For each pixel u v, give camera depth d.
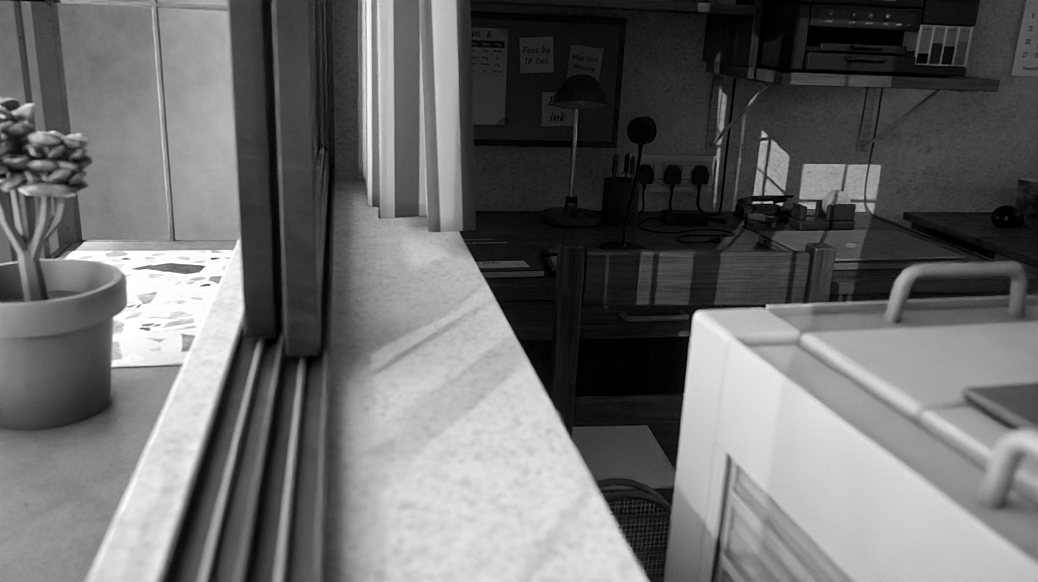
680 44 1.971
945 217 2.163
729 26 1.846
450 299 0.720
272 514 0.381
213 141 1.662
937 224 2.083
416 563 0.372
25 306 0.633
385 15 0.843
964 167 2.205
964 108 2.155
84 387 0.691
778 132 2.080
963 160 2.198
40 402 0.672
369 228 0.944
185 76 1.618
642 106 1.997
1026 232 2.035
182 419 0.491
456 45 0.806
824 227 1.942
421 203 0.914
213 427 0.445
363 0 1.058
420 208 0.915
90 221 1.663
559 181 2.013
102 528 0.559
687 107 2.018
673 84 1.996
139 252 1.172
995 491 0.348
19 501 0.584
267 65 0.528
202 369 0.559
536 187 2.007
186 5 1.155
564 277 1.205
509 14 1.866
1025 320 0.591
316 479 0.412
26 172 0.650
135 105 1.617
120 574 0.356
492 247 1.624
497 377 0.568
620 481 1.000
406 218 0.998
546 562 0.377
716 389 0.534
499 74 1.899
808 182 2.135
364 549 0.380
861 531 0.399
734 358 0.510
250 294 0.554
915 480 0.362
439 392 0.542
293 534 0.368
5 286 0.724
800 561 0.460
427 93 0.814
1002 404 0.417
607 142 1.993
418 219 0.996
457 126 0.828
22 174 0.649
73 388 0.683
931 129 2.155
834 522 0.419
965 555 0.336
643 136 1.597
